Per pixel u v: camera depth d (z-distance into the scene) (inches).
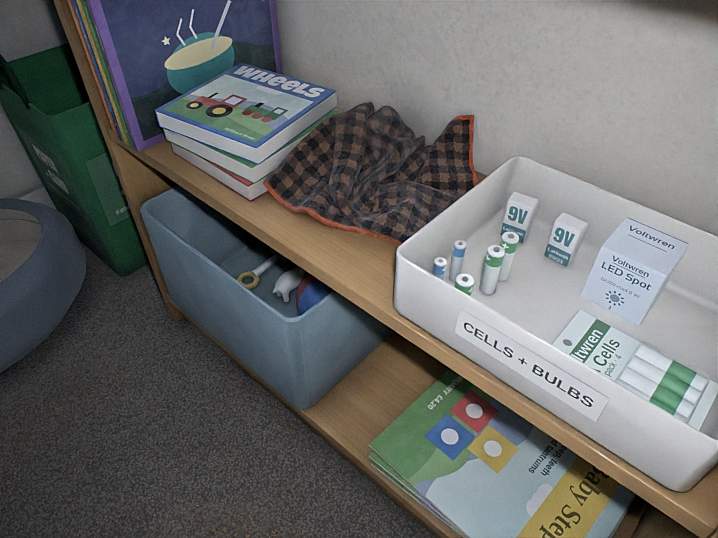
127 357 37.14
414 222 21.69
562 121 21.32
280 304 36.18
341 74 28.32
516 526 25.44
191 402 34.62
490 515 25.81
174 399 34.78
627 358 17.54
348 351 30.82
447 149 24.46
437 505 26.14
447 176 24.03
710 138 18.06
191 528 29.10
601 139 20.63
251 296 26.41
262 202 23.81
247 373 36.20
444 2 22.09
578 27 19.06
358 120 23.14
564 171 22.42
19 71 38.60
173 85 26.43
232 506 29.93
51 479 31.03
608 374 17.10
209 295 30.56
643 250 17.71
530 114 22.11
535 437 28.68
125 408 34.31
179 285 33.43
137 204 32.09
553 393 15.63
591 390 14.52
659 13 17.18
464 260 20.98
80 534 28.88
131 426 33.42
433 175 23.99
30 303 34.67
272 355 28.72
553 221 21.98
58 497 30.29
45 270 35.44
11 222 40.56
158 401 34.67
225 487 30.69
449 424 29.23
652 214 18.98
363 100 28.22
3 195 43.33
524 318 18.88
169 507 29.89
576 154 21.65
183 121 23.83
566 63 20.01
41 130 34.79
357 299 20.12
